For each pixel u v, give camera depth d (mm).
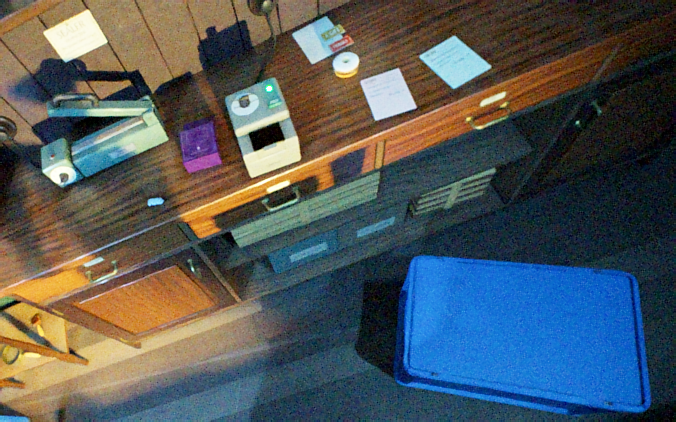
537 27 894
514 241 1587
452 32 954
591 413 1225
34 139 1212
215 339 1814
